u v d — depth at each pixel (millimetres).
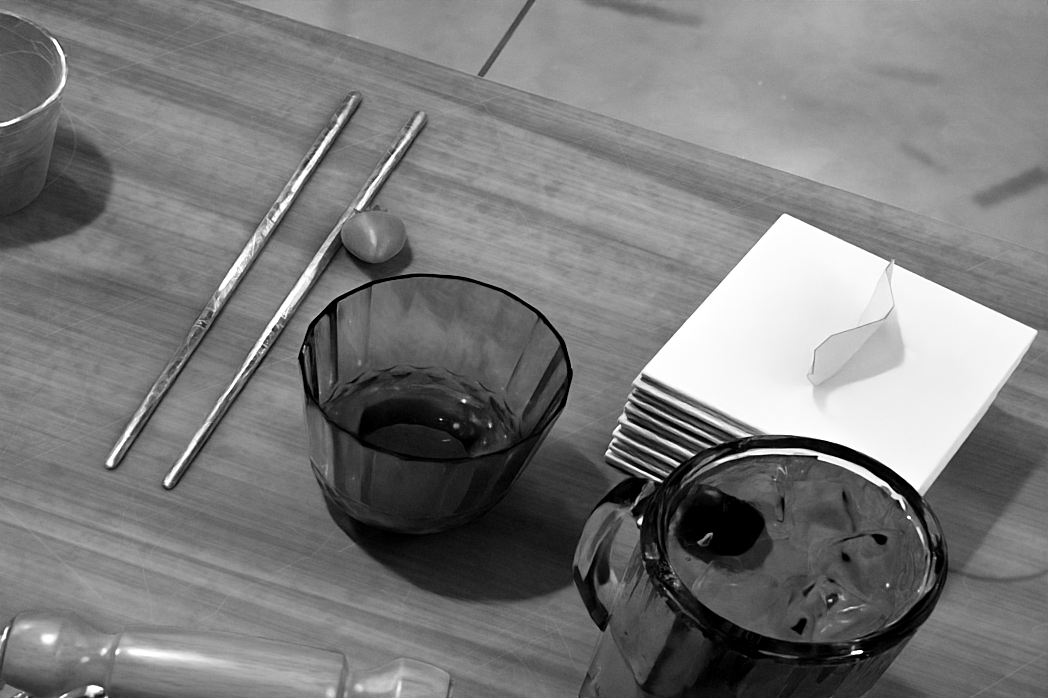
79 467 849
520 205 953
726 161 982
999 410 919
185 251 916
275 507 849
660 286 936
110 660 566
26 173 893
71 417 862
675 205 963
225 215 930
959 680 840
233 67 980
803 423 815
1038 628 858
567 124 984
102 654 568
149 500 844
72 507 838
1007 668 846
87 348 882
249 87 974
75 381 872
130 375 877
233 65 981
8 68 906
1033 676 845
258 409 875
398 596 833
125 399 870
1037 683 844
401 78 988
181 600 821
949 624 855
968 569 871
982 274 962
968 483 895
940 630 853
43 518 834
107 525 836
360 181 950
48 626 565
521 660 823
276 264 918
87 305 894
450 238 937
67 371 874
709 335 834
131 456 855
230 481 854
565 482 872
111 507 840
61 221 918
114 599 817
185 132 954
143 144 948
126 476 849
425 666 575
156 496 846
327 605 827
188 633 571
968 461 902
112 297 898
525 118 983
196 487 850
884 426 819
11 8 985
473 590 838
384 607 829
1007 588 868
